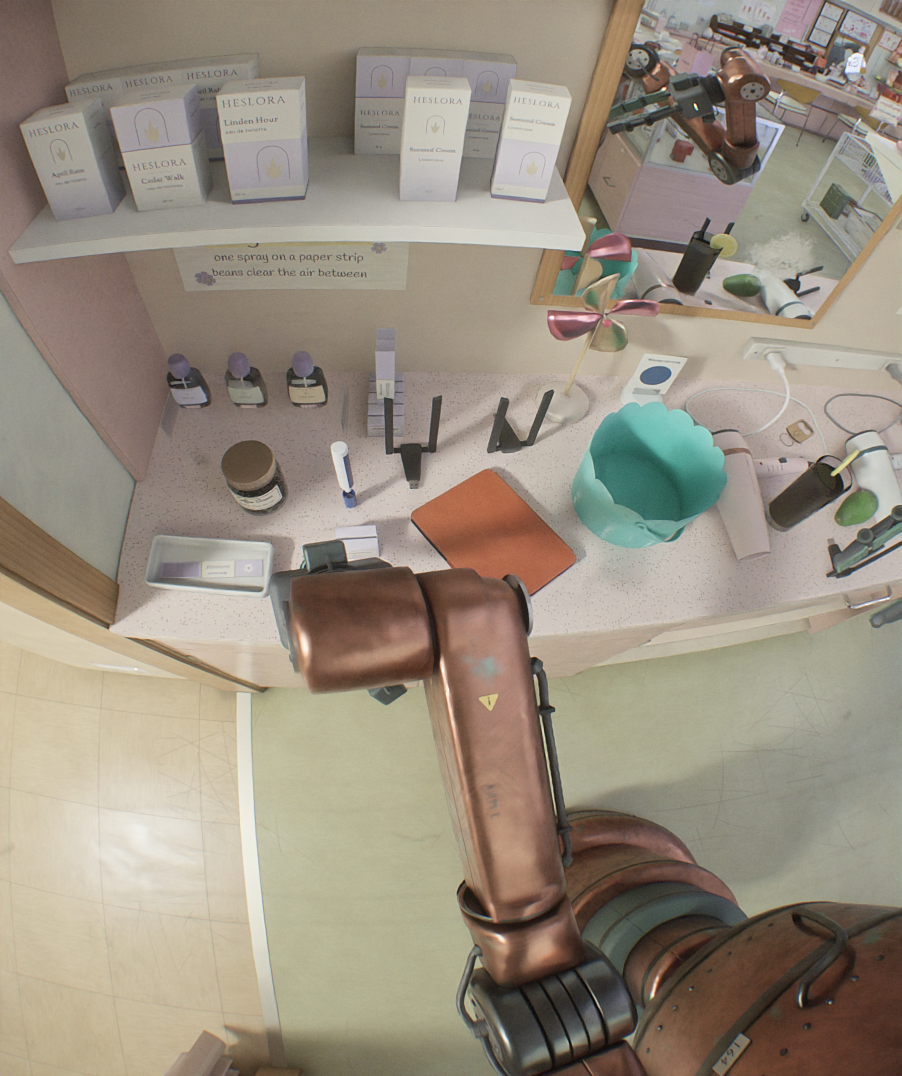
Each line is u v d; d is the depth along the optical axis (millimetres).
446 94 349
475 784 272
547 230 432
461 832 287
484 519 714
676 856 962
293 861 988
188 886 879
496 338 814
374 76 405
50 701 1074
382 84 414
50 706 1066
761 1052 198
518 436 818
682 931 552
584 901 703
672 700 1391
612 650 962
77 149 319
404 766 1196
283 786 1106
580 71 459
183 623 576
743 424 905
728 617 820
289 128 355
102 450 582
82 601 488
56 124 294
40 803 894
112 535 597
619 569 714
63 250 361
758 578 732
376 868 1015
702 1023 272
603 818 1037
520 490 764
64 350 462
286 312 716
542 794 285
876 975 214
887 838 1129
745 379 965
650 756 1285
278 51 401
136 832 932
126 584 587
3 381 378
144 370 672
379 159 474
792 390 981
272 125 349
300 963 812
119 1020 573
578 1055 184
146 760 1059
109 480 599
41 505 441
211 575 614
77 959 652
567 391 832
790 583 733
